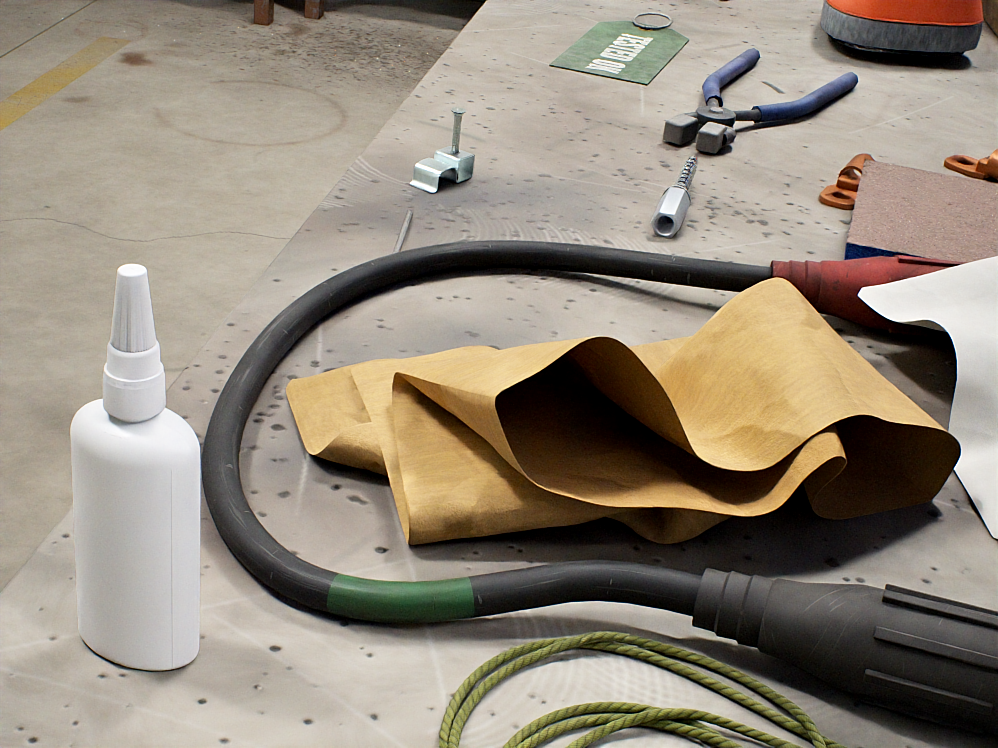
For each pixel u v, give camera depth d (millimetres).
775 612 485
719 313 597
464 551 540
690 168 850
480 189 825
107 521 447
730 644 508
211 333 2533
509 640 500
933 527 581
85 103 3384
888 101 1021
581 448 566
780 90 1020
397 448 567
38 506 2071
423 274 722
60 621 487
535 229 786
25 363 2394
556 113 940
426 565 531
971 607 485
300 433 593
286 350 642
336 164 3214
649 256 726
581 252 734
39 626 484
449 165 821
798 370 562
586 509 534
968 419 626
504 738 460
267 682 471
